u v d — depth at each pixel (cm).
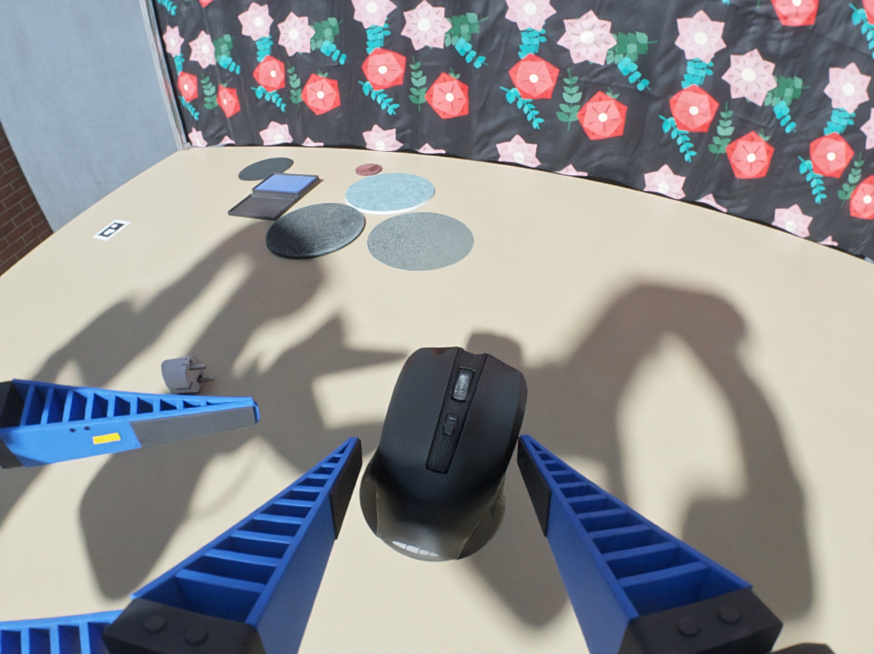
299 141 87.7
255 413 16.4
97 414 13.4
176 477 30.3
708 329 43.3
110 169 141.9
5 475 27.3
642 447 32.8
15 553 22.0
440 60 66.8
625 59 56.7
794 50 42.5
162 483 29.7
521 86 66.0
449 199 64.8
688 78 54.1
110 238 61.4
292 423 35.1
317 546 10.5
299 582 8.6
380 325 44.1
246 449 32.9
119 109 115.6
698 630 5.3
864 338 41.4
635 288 48.7
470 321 44.5
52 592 20.7
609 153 69.5
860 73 38.9
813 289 49.5
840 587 20.5
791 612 20.2
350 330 43.6
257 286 49.3
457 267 51.5
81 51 100.8
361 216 59.7
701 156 61.8
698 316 44.9
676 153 63.5
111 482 29.0
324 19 66.1
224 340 42.5
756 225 63.3
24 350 40.6
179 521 27.4
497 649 21.8
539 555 26.7
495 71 65.0
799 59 43.2
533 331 43.3
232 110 84.9
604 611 7.2
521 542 27.5
